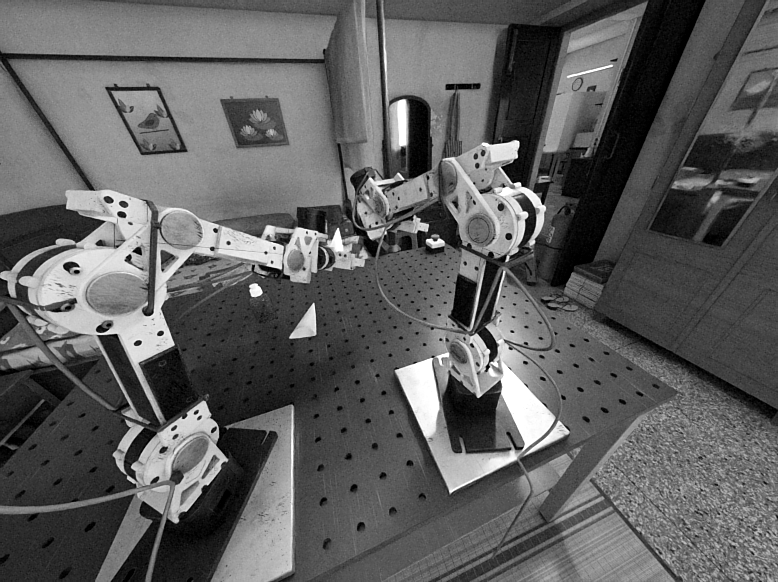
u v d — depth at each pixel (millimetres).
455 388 459
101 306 218
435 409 496
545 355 616
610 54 5842
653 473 1055
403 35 2117
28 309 209
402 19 2065
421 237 2684
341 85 1625
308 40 1941
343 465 436
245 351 695
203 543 342
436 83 2373
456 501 384
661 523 925
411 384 549
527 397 506
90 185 1877
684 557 852
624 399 507
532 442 434
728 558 845
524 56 2278
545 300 2091
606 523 932
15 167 1473
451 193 321
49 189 1636
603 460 673
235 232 331
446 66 2332
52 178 1673
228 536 348
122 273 228
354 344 691
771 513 933
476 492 392
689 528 910
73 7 1535
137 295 241
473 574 844
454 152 2679
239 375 623
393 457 442
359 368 618
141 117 1842
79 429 527
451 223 2699
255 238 362
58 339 1130
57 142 1720
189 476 318
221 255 320
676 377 1434
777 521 914
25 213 1406
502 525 943
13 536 384
